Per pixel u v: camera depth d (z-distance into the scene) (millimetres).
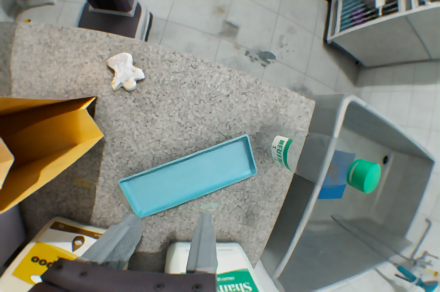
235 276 281
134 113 288
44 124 215
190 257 95
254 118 342
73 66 246
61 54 236
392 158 1030
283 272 484
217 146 321
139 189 308
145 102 289
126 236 128
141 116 291
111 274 67
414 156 863
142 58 273
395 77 1102
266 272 493
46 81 237
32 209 264
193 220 354
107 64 255
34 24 207
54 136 234
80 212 293
